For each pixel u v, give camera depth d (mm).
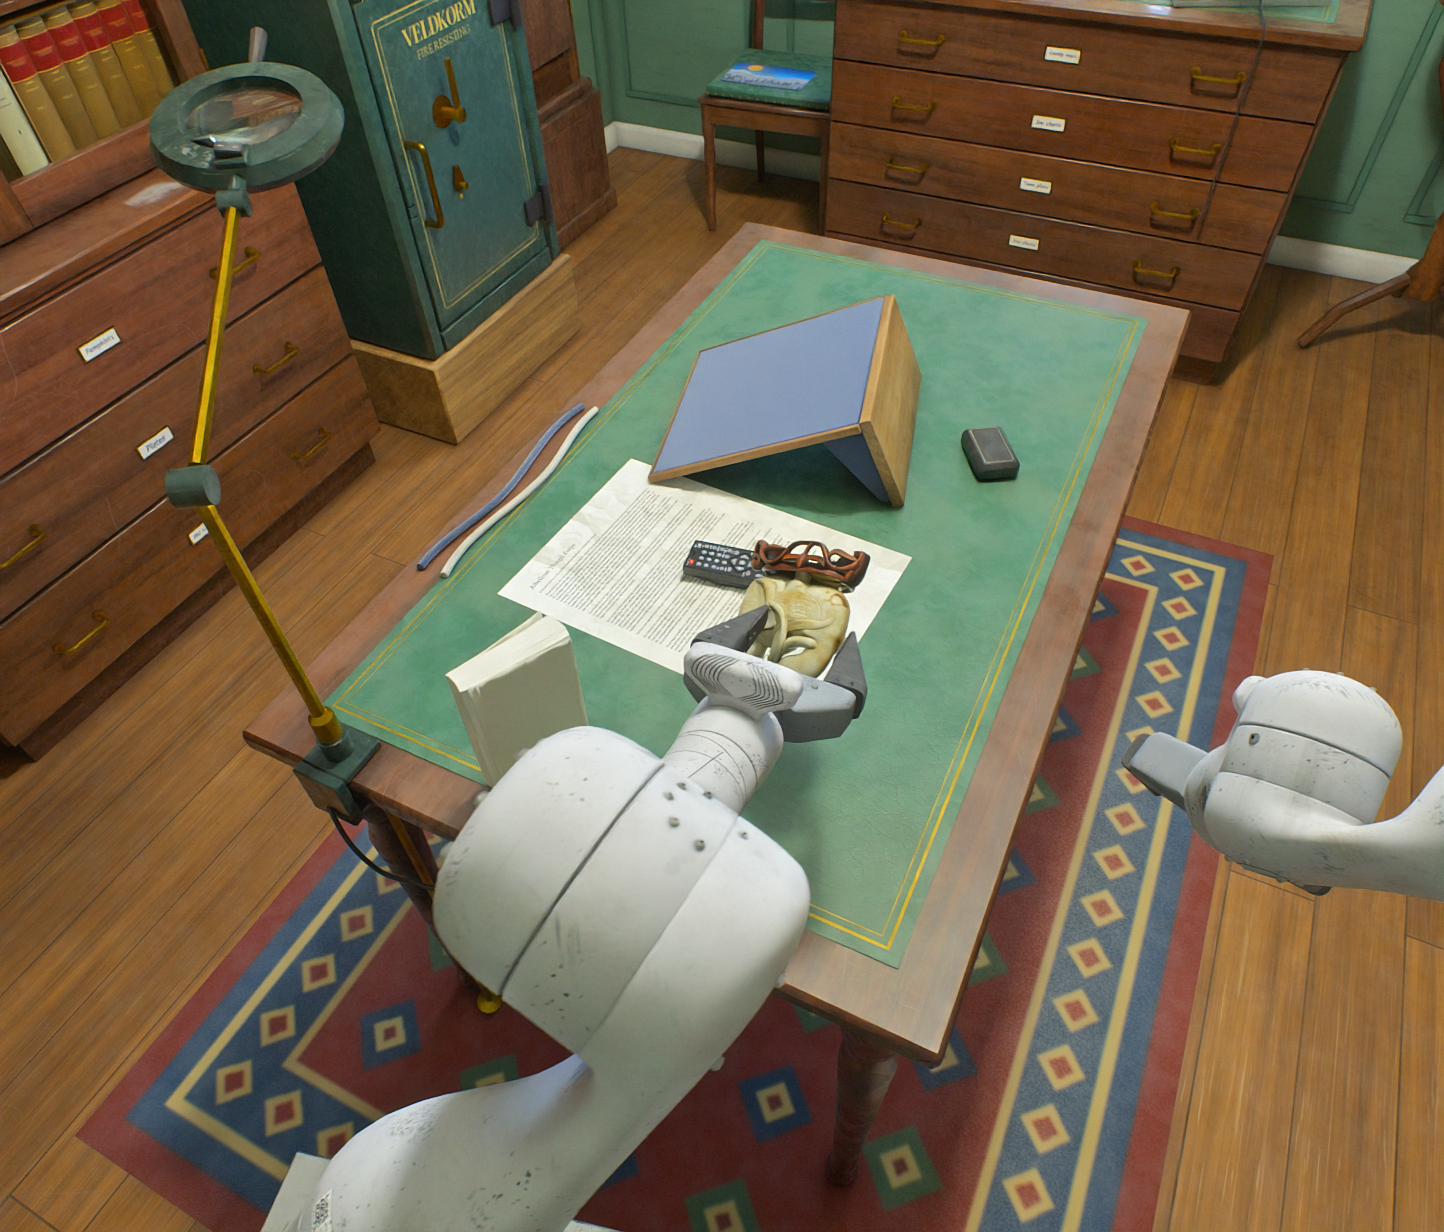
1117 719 1977
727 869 299
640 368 1523
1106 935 1678
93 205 1833
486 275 2563
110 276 1773
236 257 1994
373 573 2329
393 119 2120
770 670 715
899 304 1624
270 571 2345
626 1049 288
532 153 2581
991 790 999
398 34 2060
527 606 1190
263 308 2091
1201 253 2446
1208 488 2439
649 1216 1419
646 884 288
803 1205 1423
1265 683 504
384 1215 353
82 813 1909
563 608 1186
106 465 1882
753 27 3270
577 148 3257
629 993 283
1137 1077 1525
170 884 1801
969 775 1011
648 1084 292
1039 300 1619
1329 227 3024
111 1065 1589
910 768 1019
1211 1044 1558
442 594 1209
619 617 1173
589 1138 310
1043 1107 1500
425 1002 1637
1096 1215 1404
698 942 285
